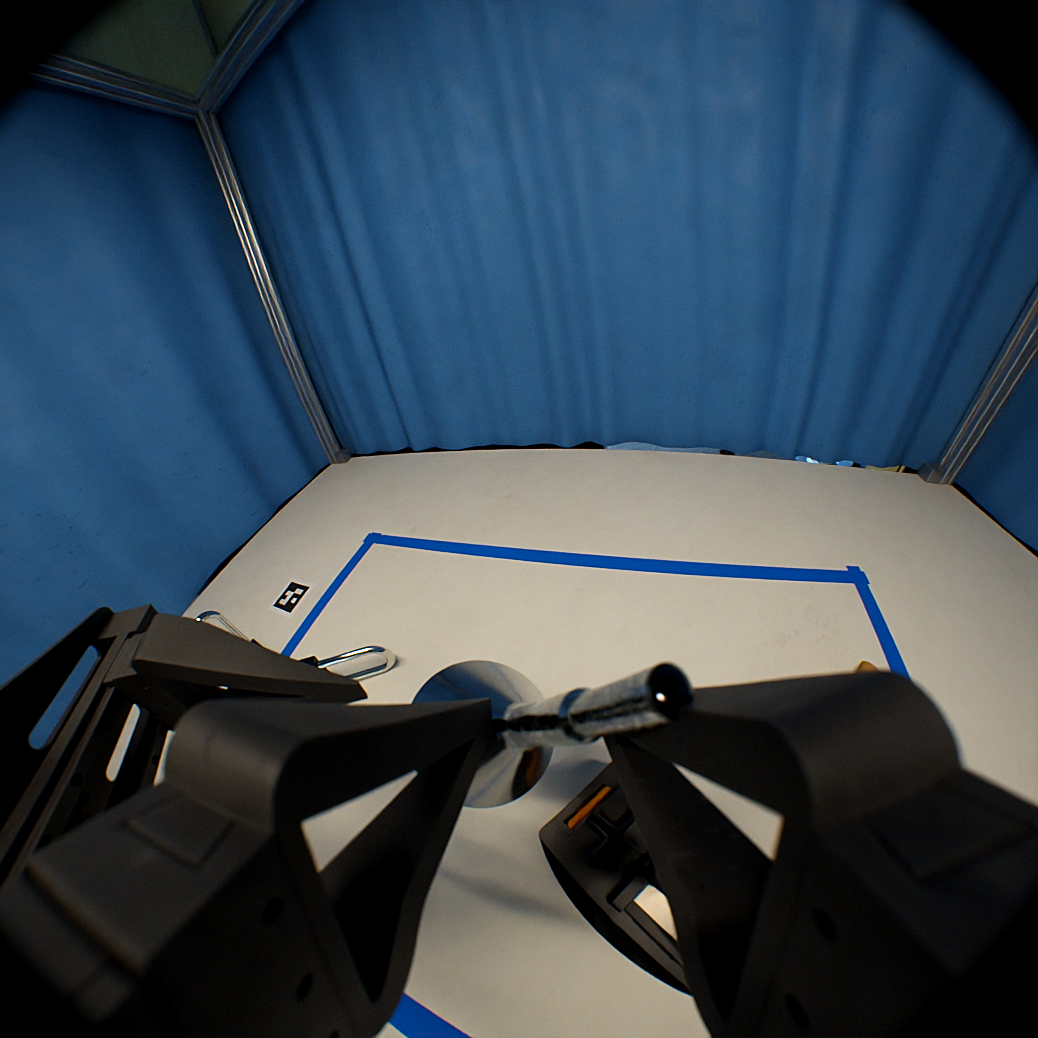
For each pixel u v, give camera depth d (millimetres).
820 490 348
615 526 385
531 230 342
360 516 517
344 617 352
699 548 330
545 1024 74
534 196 309
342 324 524
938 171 124
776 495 363
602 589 319
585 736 57
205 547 474
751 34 119
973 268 153
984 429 213
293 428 639
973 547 199
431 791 54
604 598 311
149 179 233
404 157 300
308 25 174
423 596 358
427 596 357
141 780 54
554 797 182
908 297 209
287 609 377
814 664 196
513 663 276
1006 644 125
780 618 239
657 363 425
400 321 495
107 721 51
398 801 51
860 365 284
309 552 469
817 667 193
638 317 397
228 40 165
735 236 268
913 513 266
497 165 293
